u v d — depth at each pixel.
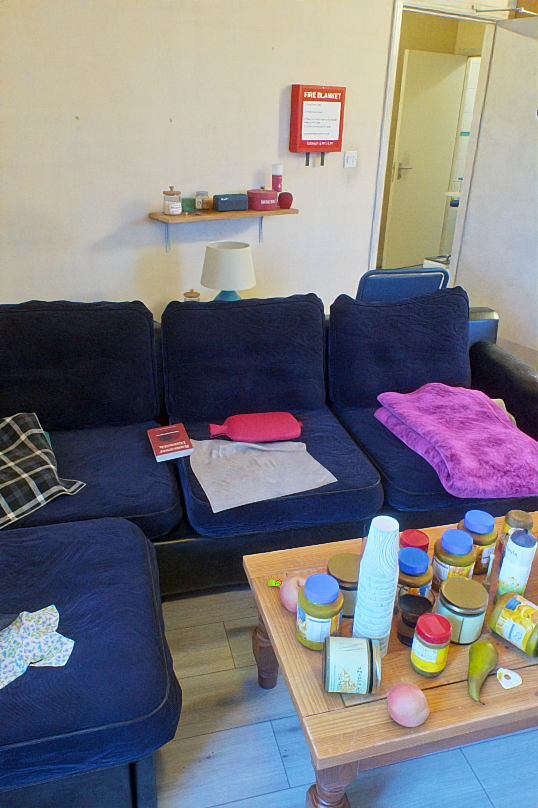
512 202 3.880
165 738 1.287
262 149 3.134
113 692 1.271
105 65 2.579
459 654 1.396
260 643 1.713
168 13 2.644
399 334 2.561
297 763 1.600
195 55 2.773
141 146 2.785
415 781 1.567
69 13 2.437
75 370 2.247
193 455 2.159
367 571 1.286
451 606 1.388
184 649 1.923
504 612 1.400
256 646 1.740
